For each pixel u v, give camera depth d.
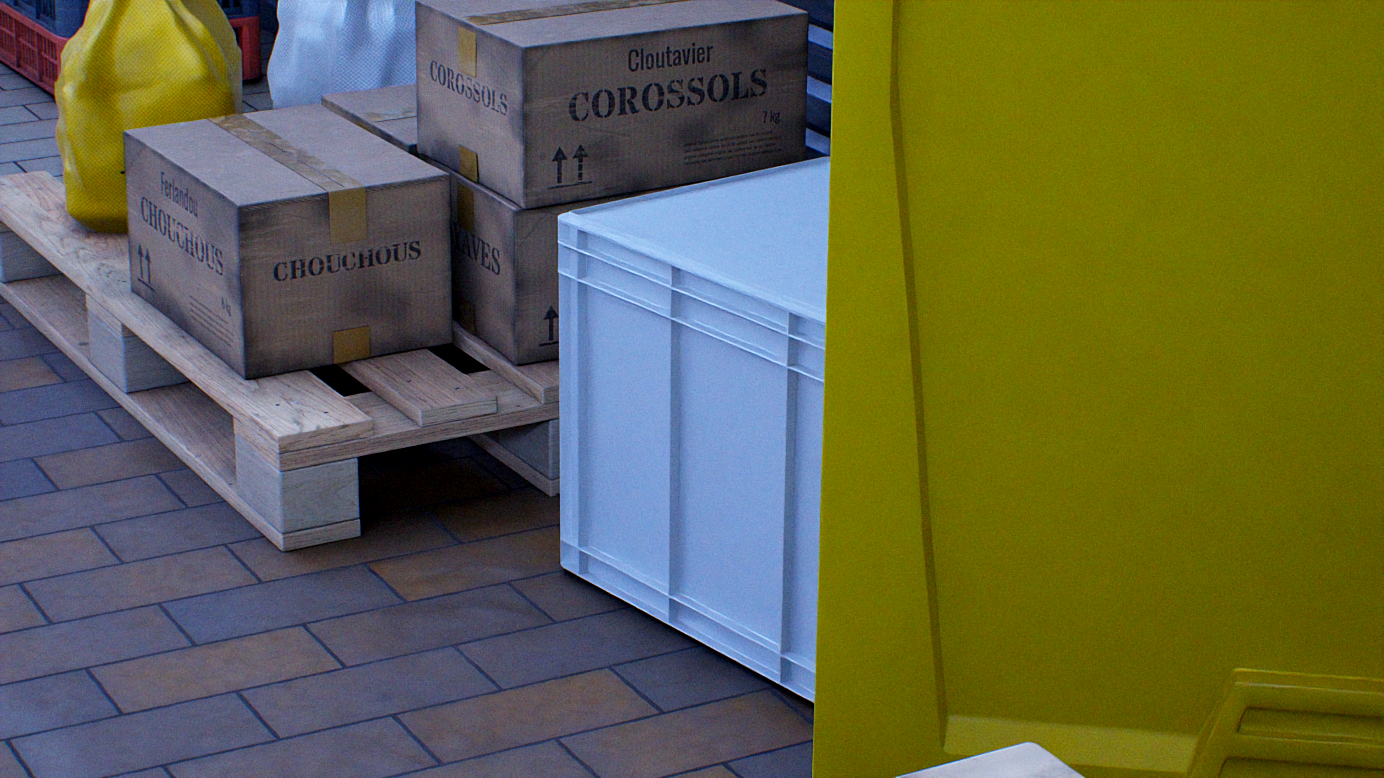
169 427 3.593
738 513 2.973
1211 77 1.860
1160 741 2.035
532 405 3.402
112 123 3.897
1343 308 1.901
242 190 3.384
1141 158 1.888
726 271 2.923
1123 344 1.937
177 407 3.660
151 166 3.571
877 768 2.062
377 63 4.047
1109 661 2.024
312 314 3.420
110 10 3.902
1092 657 2.025
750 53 3.485
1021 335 1.947
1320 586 1.976
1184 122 1.874
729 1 3.561
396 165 3.493
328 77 4.063
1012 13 1.867
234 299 3.388
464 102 3.477
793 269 2.933
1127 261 1.915
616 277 3.053
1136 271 1.917
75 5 5.105
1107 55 1.867
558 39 3.355
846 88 1.883
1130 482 1.972
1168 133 1.879
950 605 2.029
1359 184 1.869
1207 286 1.912
